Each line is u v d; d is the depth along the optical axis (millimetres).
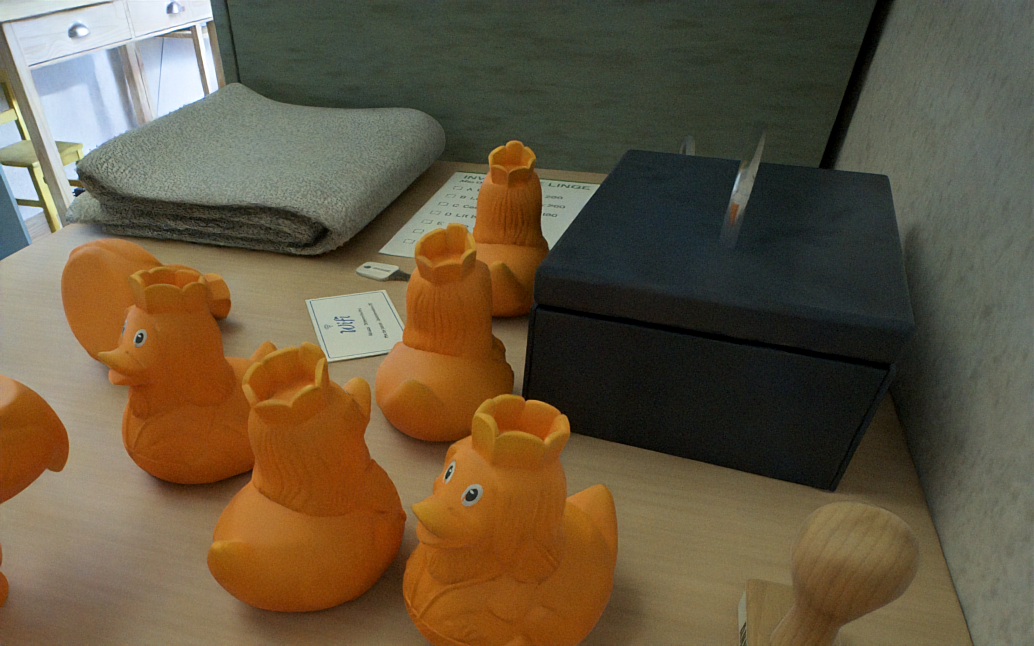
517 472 203
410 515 303
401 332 424
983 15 358
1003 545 248
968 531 272
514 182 401
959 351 310
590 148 648
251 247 520
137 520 303
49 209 2538
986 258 303
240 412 309
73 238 548
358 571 250
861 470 323
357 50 652
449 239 315
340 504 245
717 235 324
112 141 538
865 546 184
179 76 3576
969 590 263
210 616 263
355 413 238
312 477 236
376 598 268
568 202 593
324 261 509
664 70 591
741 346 286
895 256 304
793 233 325
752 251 310
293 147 583
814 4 536
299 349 233
